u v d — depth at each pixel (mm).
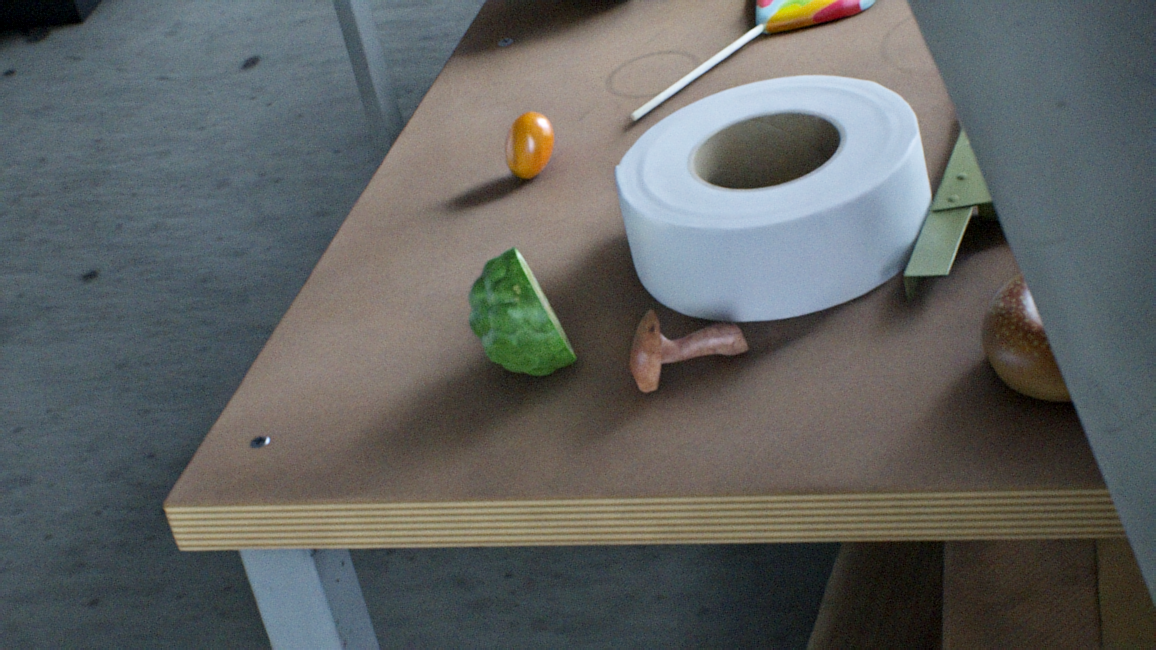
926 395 1354
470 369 1469
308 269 3501
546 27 1795
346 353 1511
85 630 2955
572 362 1442
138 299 3536
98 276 3612
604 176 1611
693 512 1337
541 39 1782
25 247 3728
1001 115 1015
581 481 1359
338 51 4020
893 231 1441
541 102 1708
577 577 2836
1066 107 1003
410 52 3963
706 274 1439
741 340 1412
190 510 1425
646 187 1473
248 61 4062
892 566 2366
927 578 2342
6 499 3209
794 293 1432
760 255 1422
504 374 1457
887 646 2280
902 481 1300
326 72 3970
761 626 2703
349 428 1447
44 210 3807
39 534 3131
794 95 1522
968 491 1286
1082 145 1009
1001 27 992
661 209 1451
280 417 1472
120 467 3211
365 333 1524
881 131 1468
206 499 1422
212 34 4171
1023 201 1032
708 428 1373
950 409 1340
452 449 1409
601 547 2870
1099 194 1018
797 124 1511
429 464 1402
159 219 3707
